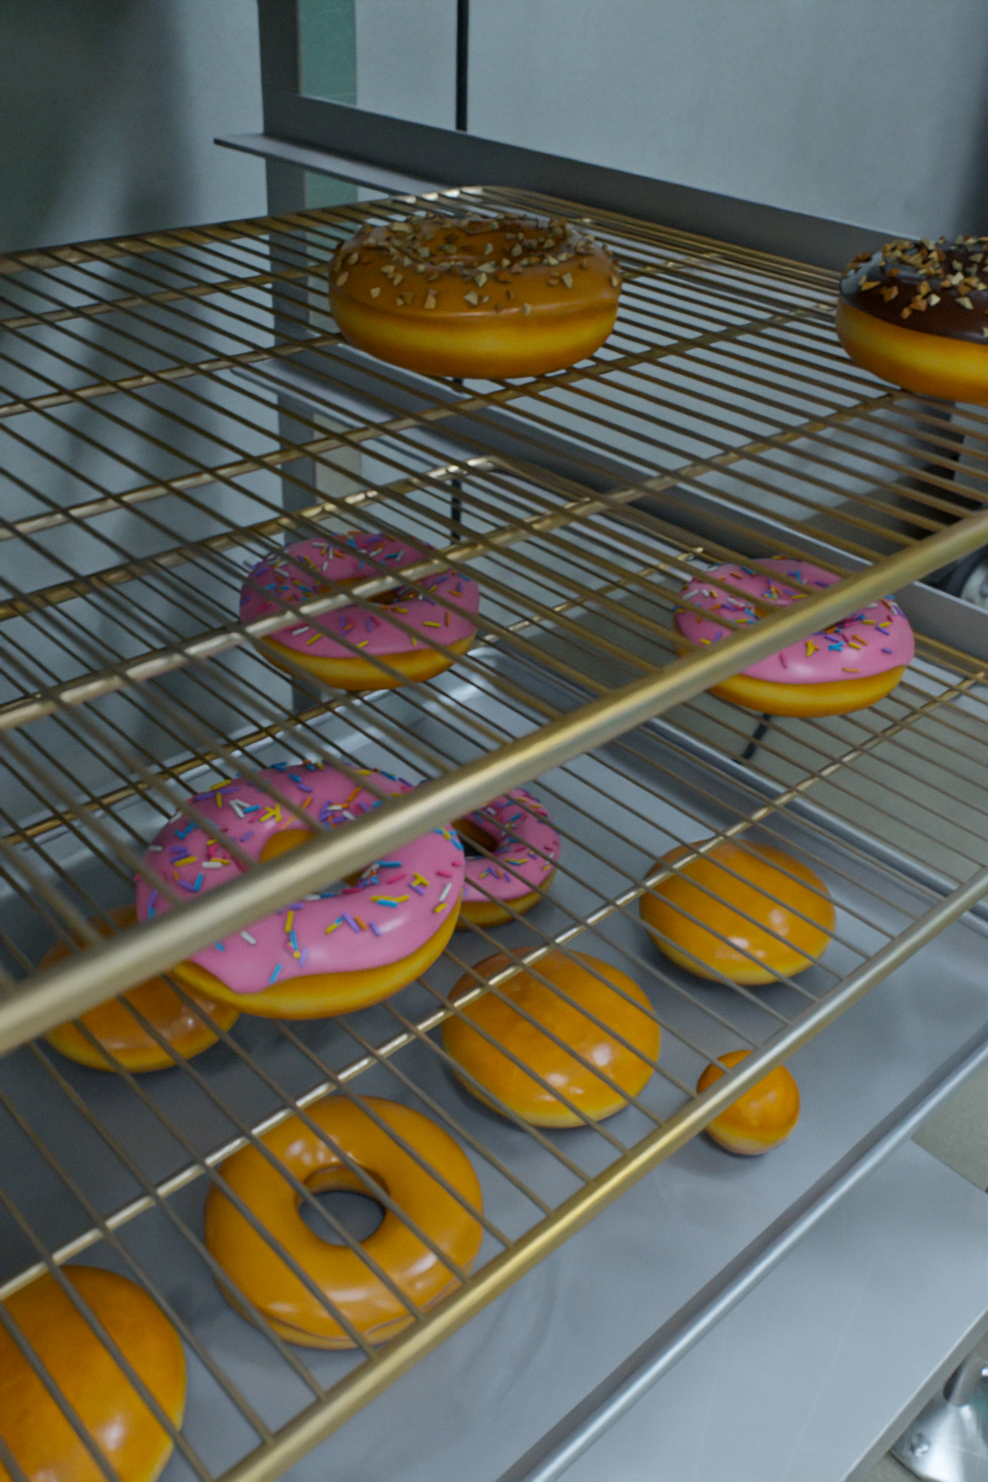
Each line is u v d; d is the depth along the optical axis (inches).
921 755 18.33
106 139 30.08
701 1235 17.95
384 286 14.59
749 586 20.12
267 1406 15.72
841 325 15.79
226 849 7.88
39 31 28.09
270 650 9.83
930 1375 21.90
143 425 33.95
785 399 53.86
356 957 13.06
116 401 33.13
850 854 23.91
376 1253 16.16
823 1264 23.55
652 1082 20.18
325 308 31.24
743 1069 13.36
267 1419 15.59
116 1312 15.04
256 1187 16.81
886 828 47.68
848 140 49.22
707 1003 21.64
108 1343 10.62
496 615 47.12
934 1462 28.13
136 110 30.27
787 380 53.36
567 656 50.72
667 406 14.78
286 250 19.81
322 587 20.02
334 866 7.91
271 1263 15.96
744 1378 21.70
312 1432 10.13
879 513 63.20
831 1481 20.37
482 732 9.05
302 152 27.82
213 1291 16.94
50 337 31.21
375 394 30.06
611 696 9.49
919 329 14.63
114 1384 14.30
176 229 20.53
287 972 12.91
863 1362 22.03
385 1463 15.22
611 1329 16.73
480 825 23.95
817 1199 17.63
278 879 7.68
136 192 31.12
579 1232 17.90
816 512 59.58
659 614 53.86
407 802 8.32
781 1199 18.49
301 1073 20.03
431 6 34.43
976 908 22.76
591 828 25.45
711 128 43.80
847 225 19.99
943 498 67.28
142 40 29.67
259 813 14.75
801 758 51.23
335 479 33.75
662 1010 21.46
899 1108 19.92
